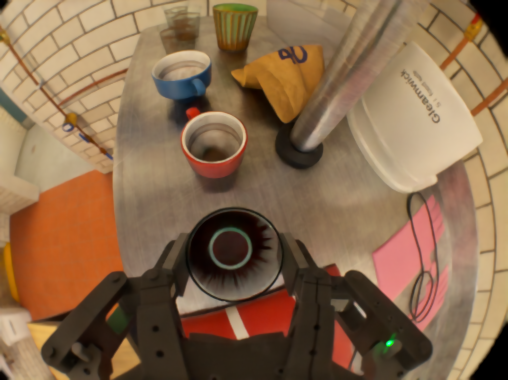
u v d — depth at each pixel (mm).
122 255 159
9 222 762
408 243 188
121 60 420
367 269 176
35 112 346
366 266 177
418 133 132
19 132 975
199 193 190
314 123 149
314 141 172
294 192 199
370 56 66
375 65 70
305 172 208
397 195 214
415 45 81
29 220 854
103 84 474
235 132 170
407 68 109
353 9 259
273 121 228
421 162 150
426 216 208
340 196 203
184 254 89
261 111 232
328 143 226
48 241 852
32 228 841
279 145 203
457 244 170
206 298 157
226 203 189
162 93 187
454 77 101
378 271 173
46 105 367
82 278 831
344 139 233
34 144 1096
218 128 179
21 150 1048
